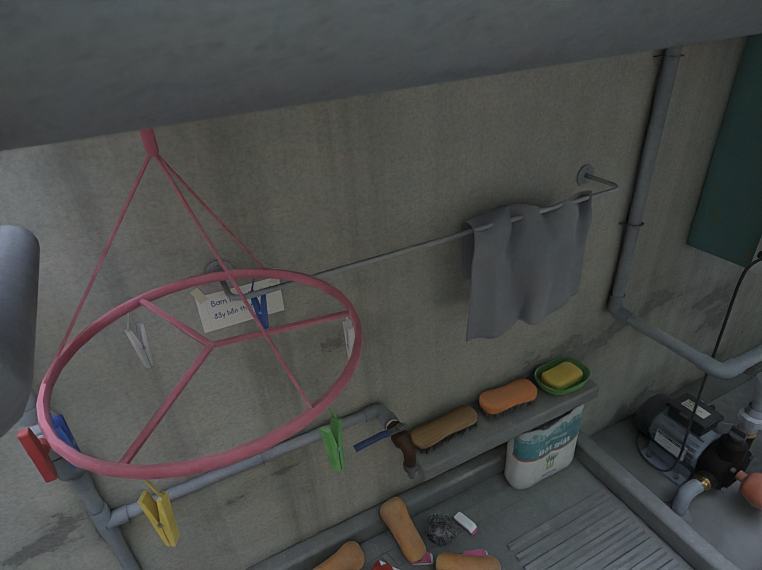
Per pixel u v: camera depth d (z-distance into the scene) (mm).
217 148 618
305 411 411
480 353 1038
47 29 106
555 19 167
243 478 891
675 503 1187
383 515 1039
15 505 711
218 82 134
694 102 989
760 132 995
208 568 955
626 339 1287
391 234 798
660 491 1268
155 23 114
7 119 119
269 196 677
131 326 671
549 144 865
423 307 903
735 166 1055
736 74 1005
